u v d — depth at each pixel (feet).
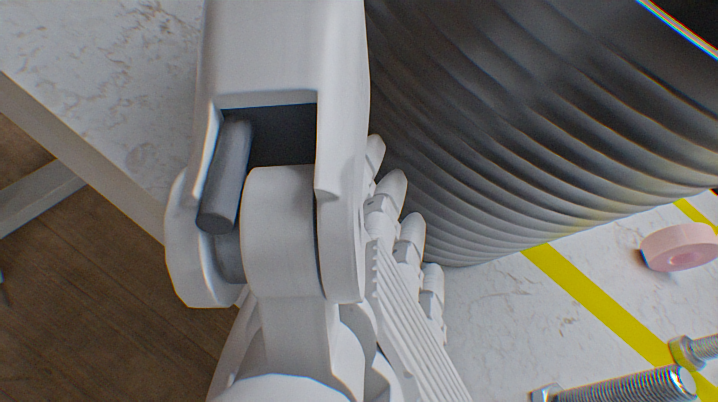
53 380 2.589
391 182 0.610
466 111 0.671
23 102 0.918
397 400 0.202
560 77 0.565
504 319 1.180
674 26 0.475
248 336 0.202
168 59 1.095
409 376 0.215
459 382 0.317
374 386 0.207
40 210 2.435
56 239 2.972
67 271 2.906
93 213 3.167
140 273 3.109
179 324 3.058
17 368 2.542
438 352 0.296
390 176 0.632
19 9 0.972
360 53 0.169
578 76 0.554
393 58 0.699
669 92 0.528
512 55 0.574
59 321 2.747
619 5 0.473
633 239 1.717
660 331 1.487
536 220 0.841
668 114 0.556
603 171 0.673
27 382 2.531
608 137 0.611
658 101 0.544
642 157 0.632
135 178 0.899
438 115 0.705
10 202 2.282
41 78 0.914
